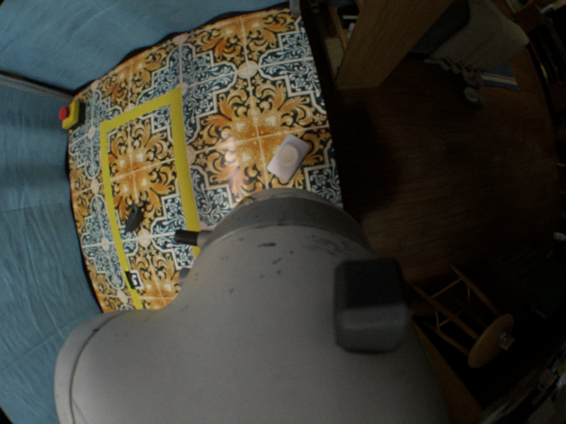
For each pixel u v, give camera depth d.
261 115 0.433
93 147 0.453
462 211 1.139
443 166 1.117
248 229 0.062
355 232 0.071
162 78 0.429
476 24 0.483
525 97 0.997
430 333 1.233
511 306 0.833
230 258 0.051
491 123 1.062
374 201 1.156
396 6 0.410
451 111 1.076
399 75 1.072
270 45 0.414
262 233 0.058
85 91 0.436
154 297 0.487
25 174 0.294
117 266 0.484
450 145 1.101
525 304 0.797
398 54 0.710
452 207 1.139
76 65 0.321
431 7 0.378
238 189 0.450
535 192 1.084
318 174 0.441
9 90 0.170
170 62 0.424
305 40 0.410
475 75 1.028
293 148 0.262
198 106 0.435
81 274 0.485
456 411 0.497
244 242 0.056
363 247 0.066
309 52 0.413
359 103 1.104
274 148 0.439
